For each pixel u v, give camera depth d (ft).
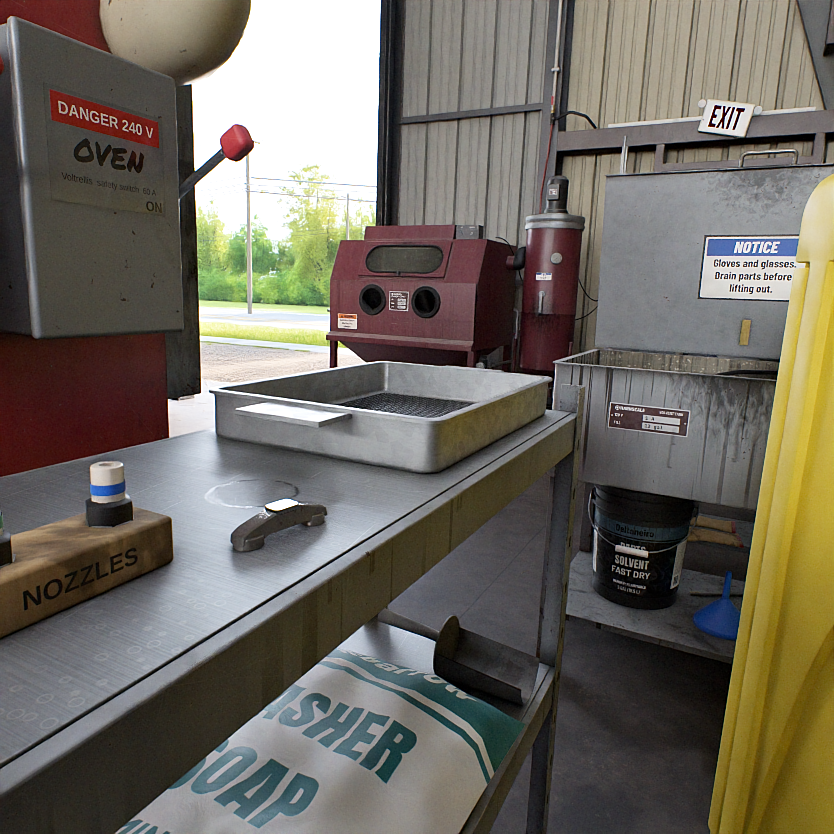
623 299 7.064
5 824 0.698
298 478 1.855
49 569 1.032
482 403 2.179
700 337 6.798
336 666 2.577
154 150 2.201
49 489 1.680
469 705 2.455
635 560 6.138
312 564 1.282
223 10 2.236
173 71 2.361
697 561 8.966
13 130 1.835
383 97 18.020
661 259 6.776
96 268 2.061
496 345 14.732
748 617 3.676
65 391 2.356
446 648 3.211
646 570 6.131
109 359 2.504
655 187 6.621
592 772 4.911
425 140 18.541
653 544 6.062
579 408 2.988
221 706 0.993
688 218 6.554
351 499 1.686
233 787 1.939
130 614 1.064
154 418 2.733
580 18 16.086
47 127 1.867
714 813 3.998
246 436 2.234
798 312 3.297
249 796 1.929
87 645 0.970
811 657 3.140
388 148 18.871
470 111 17.590
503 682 2.939
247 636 1.030
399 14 18.284
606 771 4.926
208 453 2.093
